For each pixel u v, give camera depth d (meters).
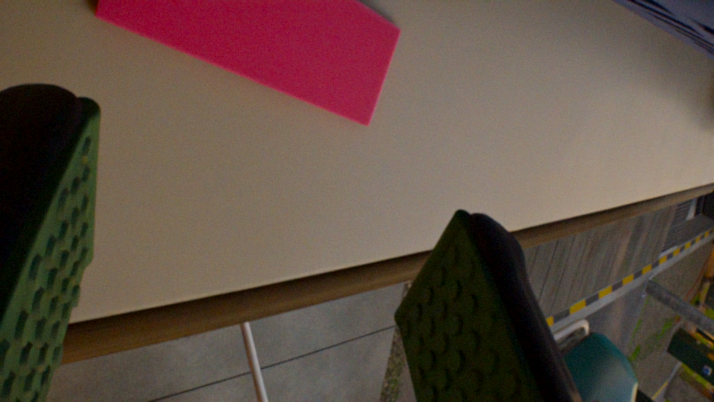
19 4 0.089
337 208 0.163
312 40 0.131
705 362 5.195
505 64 0.191
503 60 0.189
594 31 0.225
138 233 0.123
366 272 0.183
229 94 0.126
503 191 0.222
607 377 0.416
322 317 1.491
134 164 0.117
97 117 0.054
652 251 3.575
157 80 0.113
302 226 0.157
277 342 1.412
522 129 0.214
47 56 0.096
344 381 1.676
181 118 0.120
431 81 0.169
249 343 1.041
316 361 1.548
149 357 1.162
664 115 0.325
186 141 0.123
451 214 0.203
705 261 5.454
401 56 0.157
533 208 0.246
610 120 0.269
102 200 0.115
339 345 1.589
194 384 1.278
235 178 0.136
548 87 0.216
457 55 0.172
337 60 0.138
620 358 0.441
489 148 0.204
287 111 0.138
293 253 0.158
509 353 0.059
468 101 0.185
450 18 0.164
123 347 0.132
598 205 0.300
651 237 3.421
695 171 0.435
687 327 6.313
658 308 4.464
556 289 2.560
